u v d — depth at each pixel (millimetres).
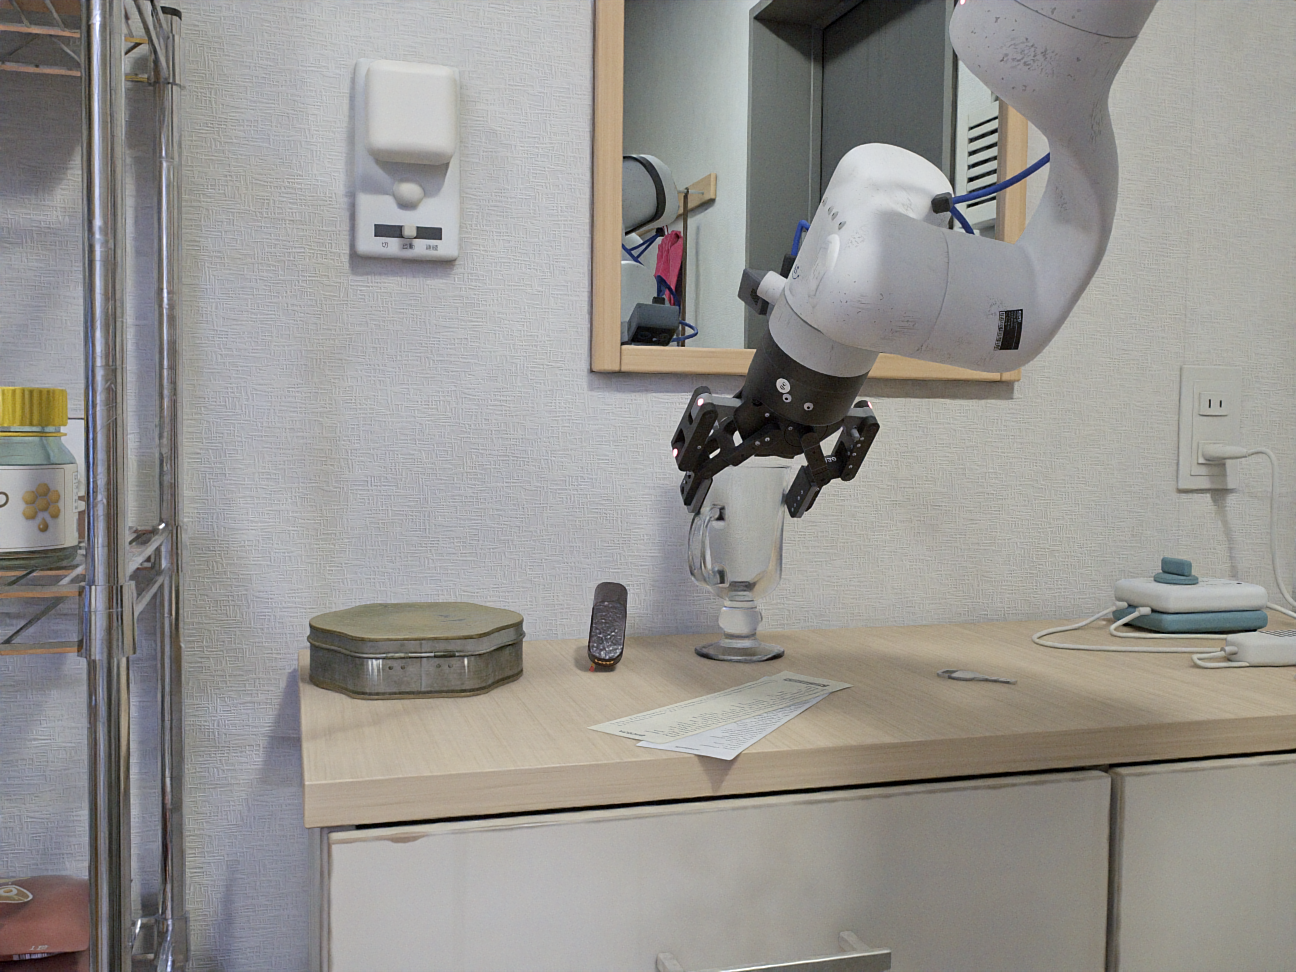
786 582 1075
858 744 692
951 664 921
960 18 586
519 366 998
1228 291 1195
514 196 990
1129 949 741
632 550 1033
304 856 968
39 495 624
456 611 885
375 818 616
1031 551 1145
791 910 675
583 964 642
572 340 1010
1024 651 978
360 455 965
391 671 782
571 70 998
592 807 986
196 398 928
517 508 1003
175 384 884
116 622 575
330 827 618
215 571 938
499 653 823
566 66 997
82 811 920
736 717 743
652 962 653
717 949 663
